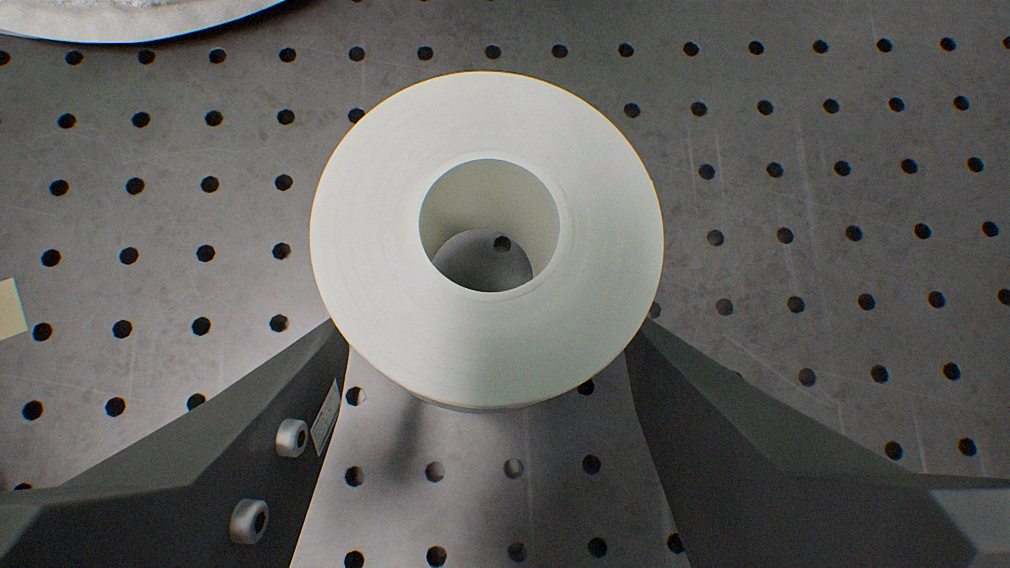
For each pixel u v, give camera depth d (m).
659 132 0.212
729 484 0.085
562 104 0.110
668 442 0.105
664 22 0.222
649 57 0.219
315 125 0.208
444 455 0.186
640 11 0.223
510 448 0.187
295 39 0.215
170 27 0.202
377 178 0.103
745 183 0.210
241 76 0.211
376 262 0.100
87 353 0.188
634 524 0.184
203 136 0.205
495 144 0.106
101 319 0.190
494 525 0.182
